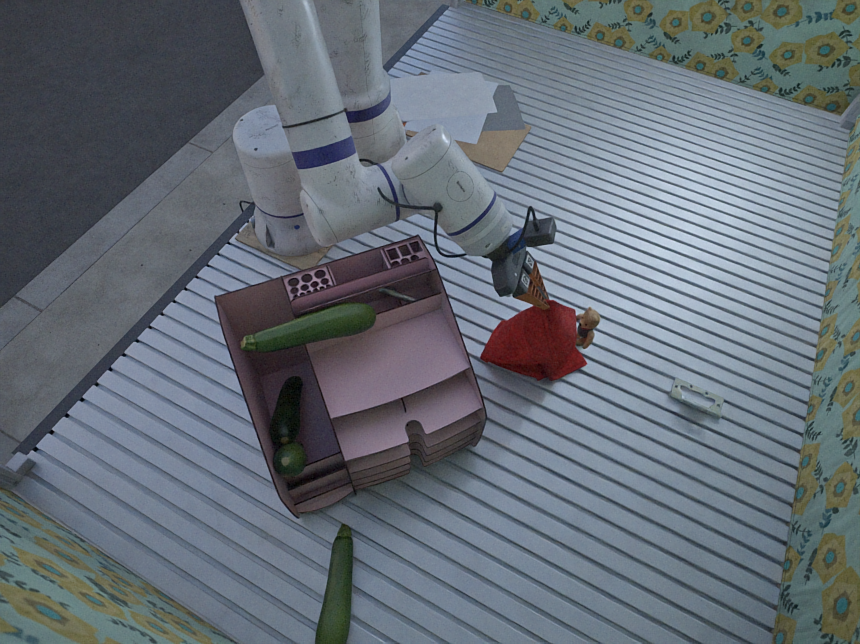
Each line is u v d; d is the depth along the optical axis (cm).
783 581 92.2
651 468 102.5
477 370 112.4
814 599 82.7
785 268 129.3
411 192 80.4
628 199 140.1
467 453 103.1
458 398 88.3
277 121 107.8
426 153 75.1
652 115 157.8
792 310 123.5
